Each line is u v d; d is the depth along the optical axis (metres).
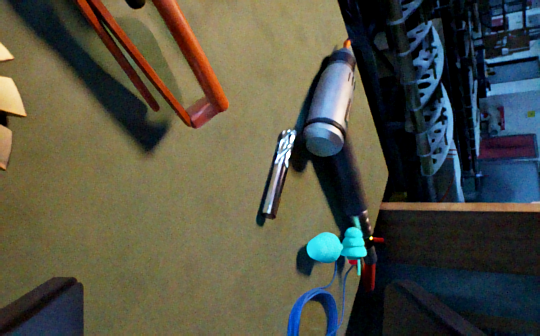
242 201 0.275
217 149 0.254
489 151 8.158
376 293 0.777
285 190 0.329
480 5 6.183
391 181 3.303
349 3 1.644
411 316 0.088
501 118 9.168
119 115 0.190
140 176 0.200
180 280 0.221
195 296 0.231
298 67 0.358
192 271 0.230
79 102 0.172
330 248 0.343
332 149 0.337
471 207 0.603
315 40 0.393
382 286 0.750
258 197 0.293
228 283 0.258
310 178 0.370
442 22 3.749
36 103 0.156
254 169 0.290
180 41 0.177
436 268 0.730
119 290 0.186
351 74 0.379
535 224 0.566
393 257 0.768
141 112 0.202
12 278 0.145
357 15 1.668
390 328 0.101
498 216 0.584
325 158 0.385
